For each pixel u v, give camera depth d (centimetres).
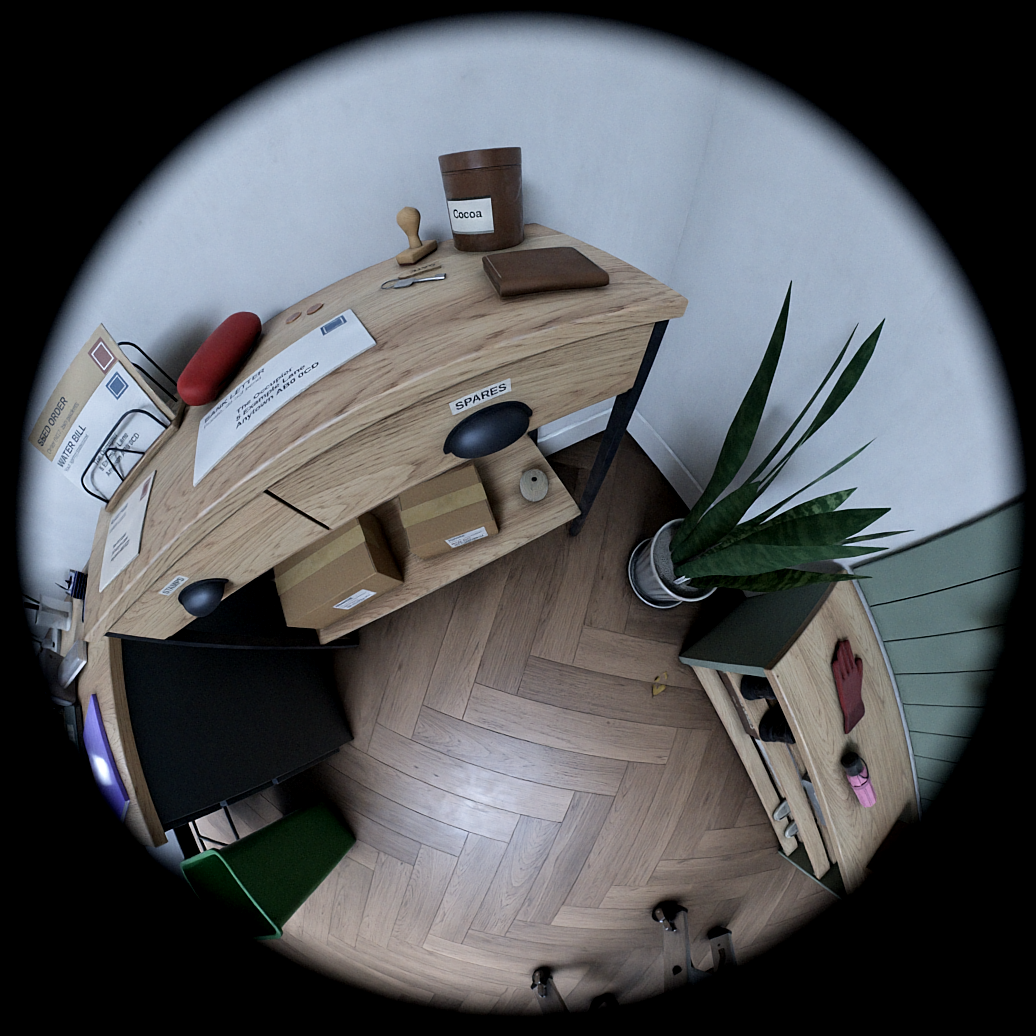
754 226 30.0
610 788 65.6
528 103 15.7
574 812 62.8
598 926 37.9
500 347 20.0
